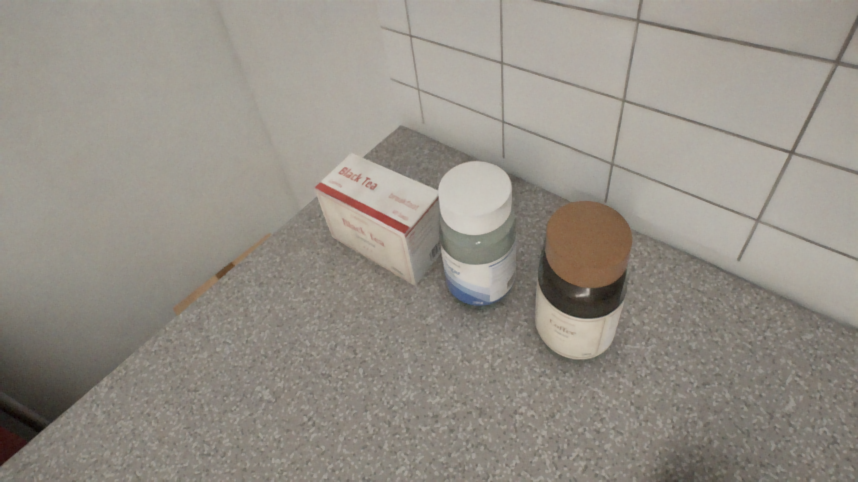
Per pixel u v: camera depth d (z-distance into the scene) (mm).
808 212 393
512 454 383
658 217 503
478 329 466
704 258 499
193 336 505
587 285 354
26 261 854
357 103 805
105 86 856
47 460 430
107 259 969
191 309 530
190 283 1150
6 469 429
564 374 423
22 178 805
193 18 936
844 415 368
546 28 466
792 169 382
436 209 495
